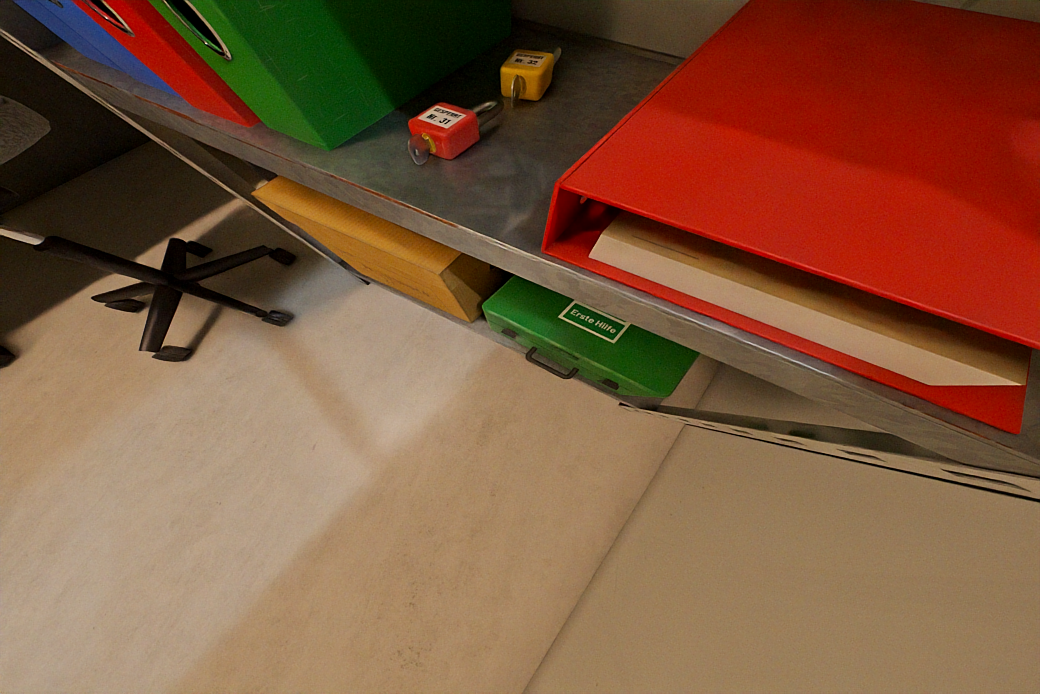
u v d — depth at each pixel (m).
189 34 0.134
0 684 0.437
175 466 0.553
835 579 0.240
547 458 0.553
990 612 0.175
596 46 0.222
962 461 0.136
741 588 0.292
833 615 0.227
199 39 0.133
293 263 0.735
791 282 0.111
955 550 0.201
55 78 0.736
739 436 0.437
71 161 0.837
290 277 0.718
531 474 0.543
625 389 0.425
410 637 0.454
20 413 0.594
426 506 0.524
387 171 0.170
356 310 0.681
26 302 0.696
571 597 0.472
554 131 0.184
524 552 0.496
